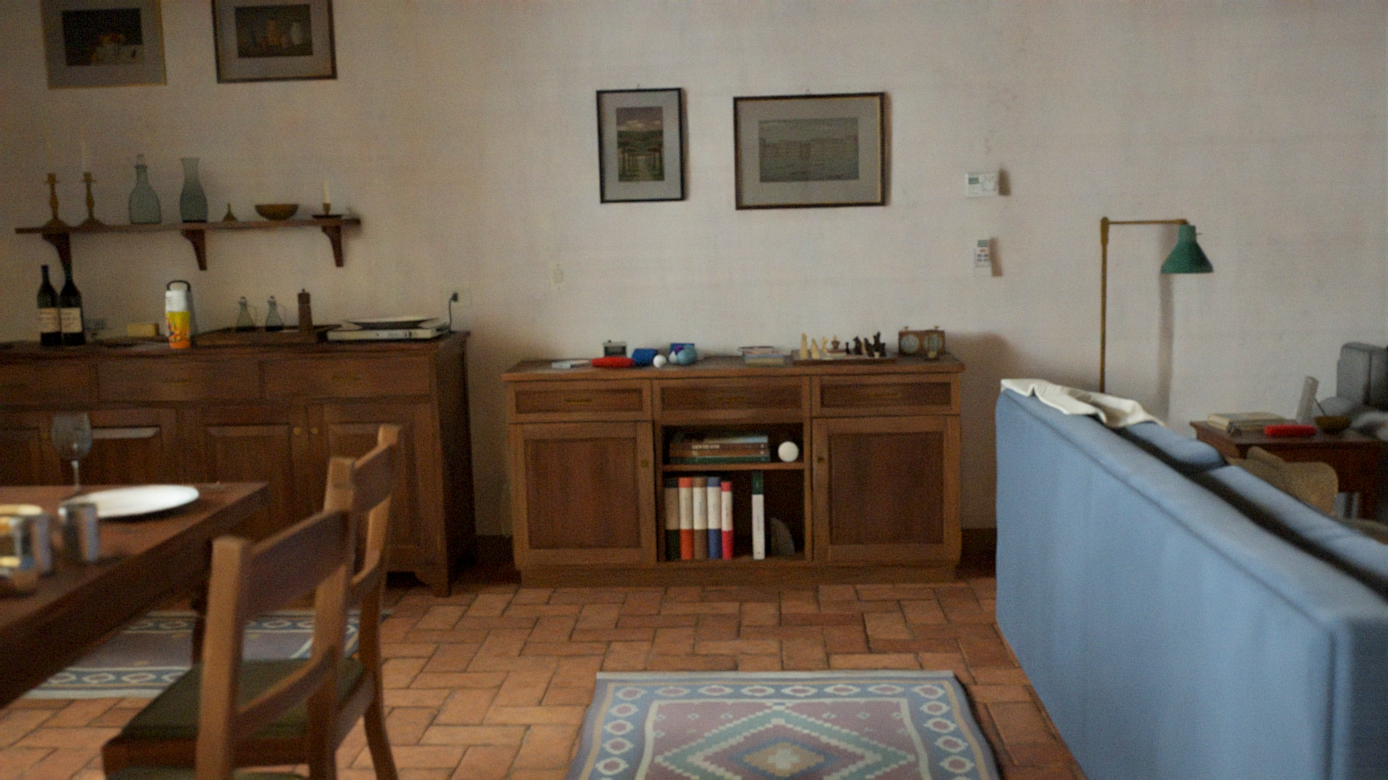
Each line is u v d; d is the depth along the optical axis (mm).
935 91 4791
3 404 4648
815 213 4874
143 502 2693
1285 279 4819
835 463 4574
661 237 4915
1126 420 3243
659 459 4623
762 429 4982
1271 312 4838
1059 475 3023
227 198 4980
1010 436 3628
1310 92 4724
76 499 2651
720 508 4678
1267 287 4826
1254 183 4777
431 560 4638
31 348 4743
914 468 4562
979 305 4889
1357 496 4239
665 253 4923
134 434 4634
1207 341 4864
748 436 4778
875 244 4878
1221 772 1976
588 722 3449
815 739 3296
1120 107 4765
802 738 3305
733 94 4830
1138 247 4830
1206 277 4833
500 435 5052
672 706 3545
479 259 4962
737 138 4833
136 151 4973
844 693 3606
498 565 5074
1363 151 4742
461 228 4950
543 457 4625
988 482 4979
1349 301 4818
